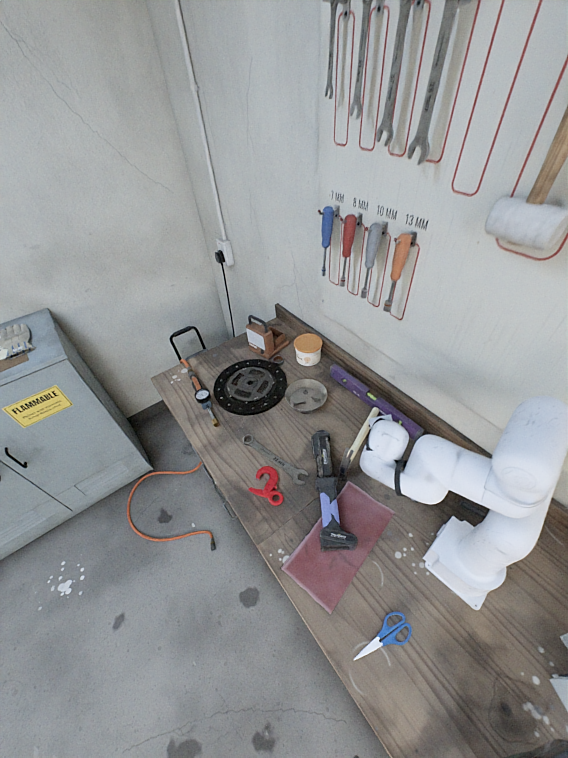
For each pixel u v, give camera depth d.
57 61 1.124
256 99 0.953
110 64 1.206
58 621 1.476
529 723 0.577
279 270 1.314
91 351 1.767
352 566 0.764
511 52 0.455
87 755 1.184
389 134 0.605
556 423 0.457
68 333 1.643
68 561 1.652
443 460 0.552
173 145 1.468
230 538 1.687
